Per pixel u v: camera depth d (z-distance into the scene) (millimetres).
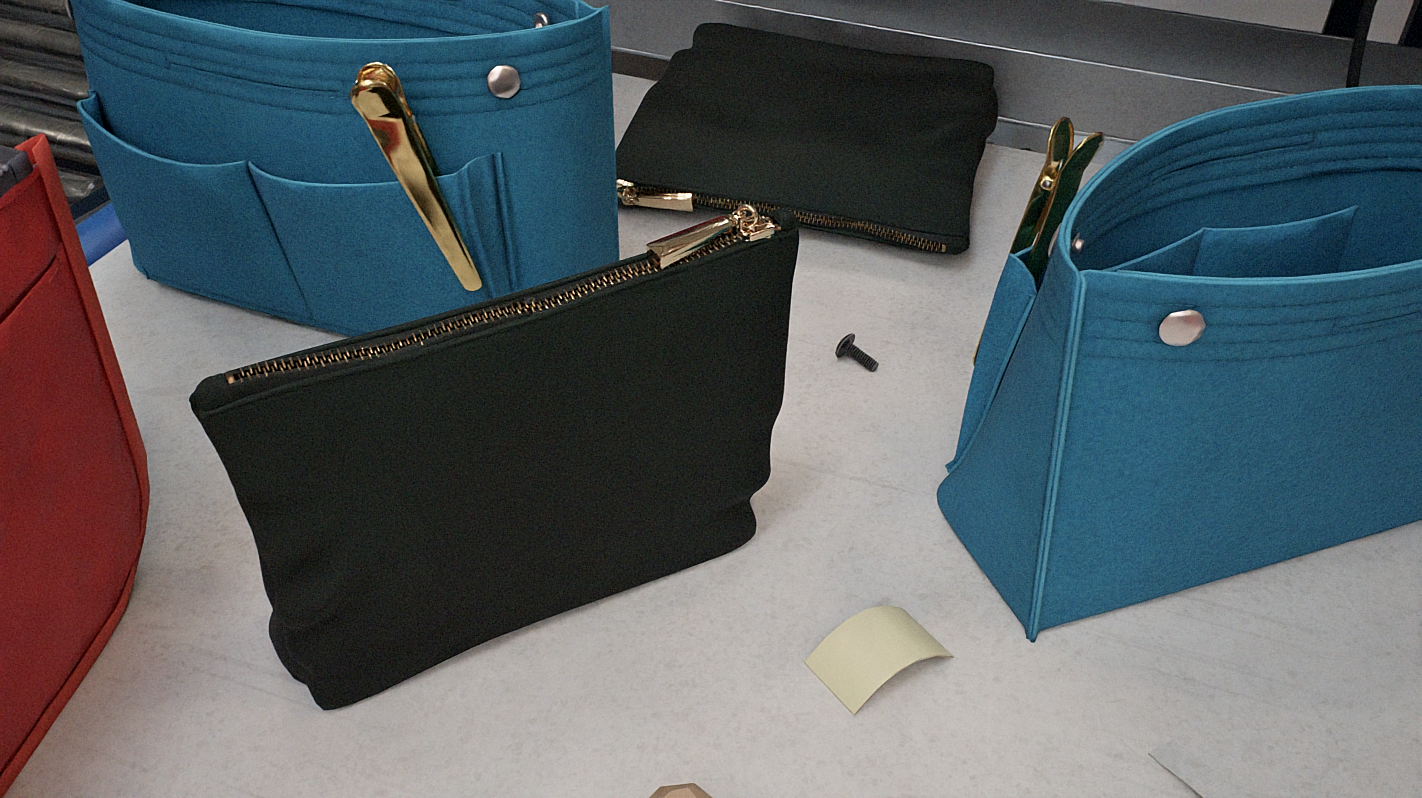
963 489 558
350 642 476
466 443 446
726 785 470
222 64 580
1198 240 571
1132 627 534
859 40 849
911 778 475
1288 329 451
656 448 502
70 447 464
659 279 457
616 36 907
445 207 579
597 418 475
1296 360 463
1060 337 457
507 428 452
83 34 618
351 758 475
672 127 780
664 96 800
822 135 767
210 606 529
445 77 575
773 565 555
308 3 680
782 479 596
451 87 577
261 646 514
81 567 482
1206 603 545
